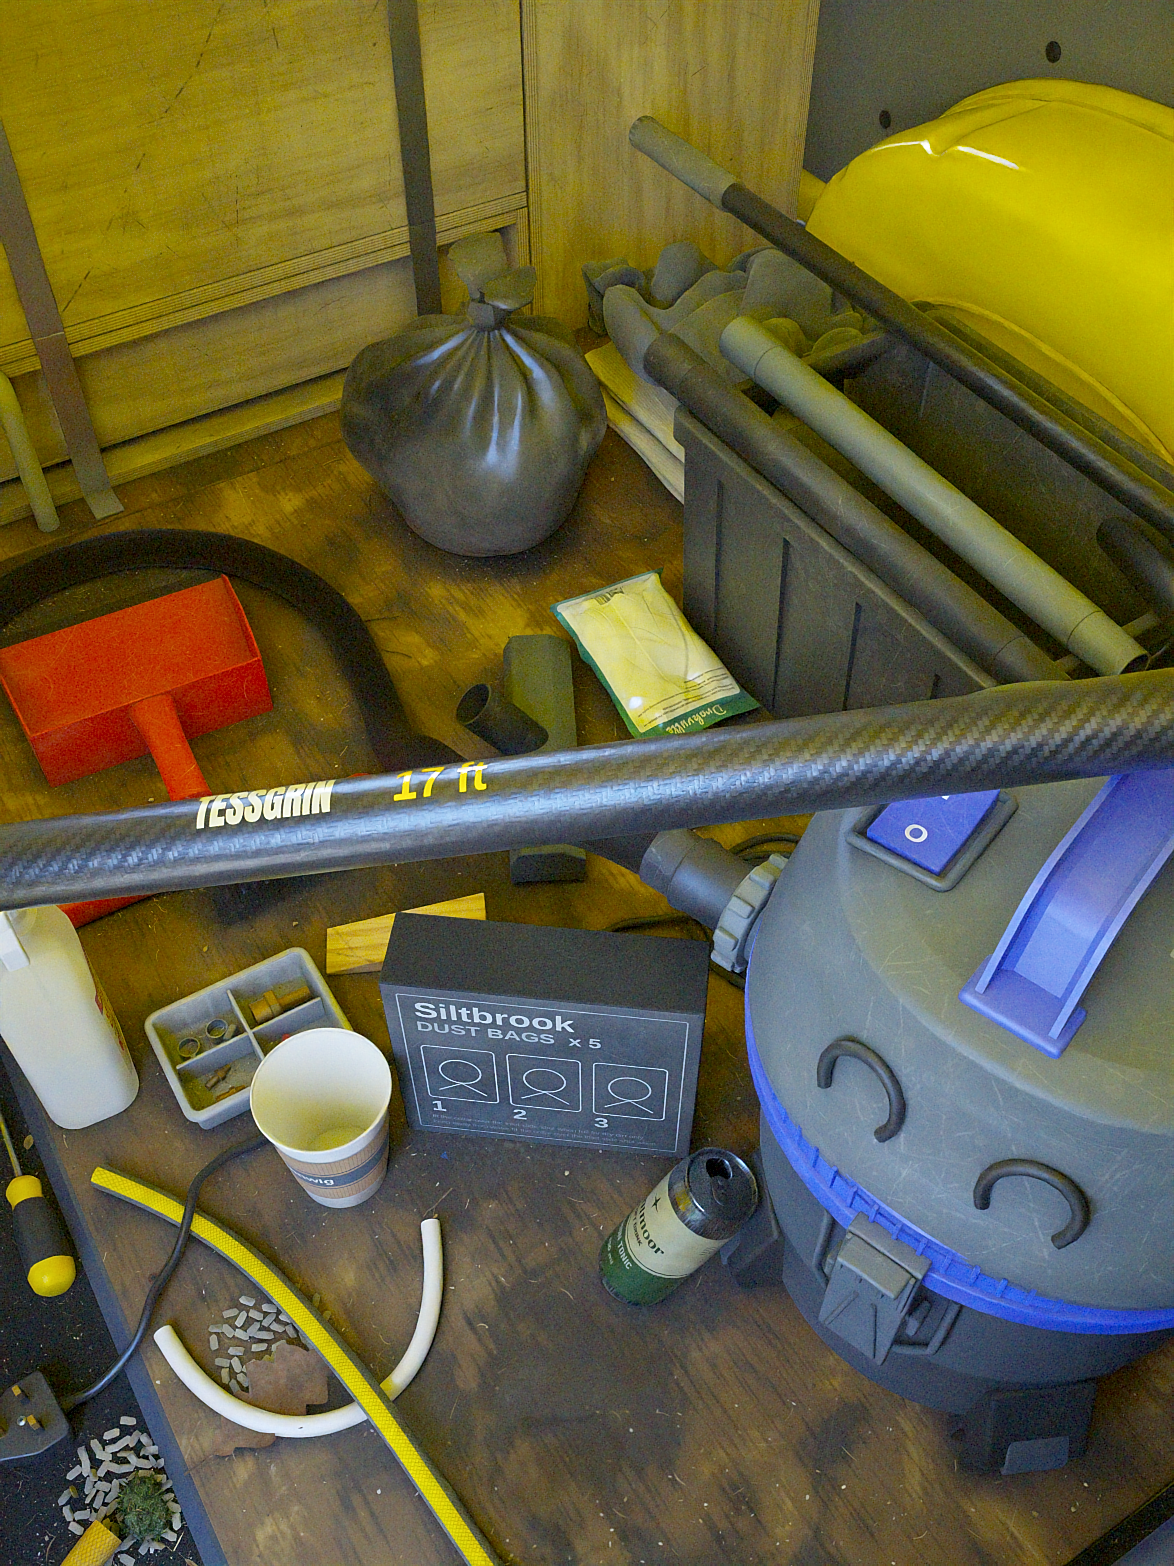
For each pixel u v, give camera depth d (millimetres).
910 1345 750
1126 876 598
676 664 1275
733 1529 848
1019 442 1257
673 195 1656
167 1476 878
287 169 1386
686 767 617
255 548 1380
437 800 635
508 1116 988
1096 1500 857
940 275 1468
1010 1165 602
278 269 1451
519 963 887
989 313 1427
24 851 668
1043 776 602
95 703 1293
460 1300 940
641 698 1250
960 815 658
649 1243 878
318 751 1258
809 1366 912
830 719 617
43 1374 894
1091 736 590
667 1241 866
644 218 1656
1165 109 1390
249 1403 891
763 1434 885
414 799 637
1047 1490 862
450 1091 971
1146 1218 597
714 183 1392
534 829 632
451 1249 963
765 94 1630
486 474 1285
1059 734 592
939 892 638
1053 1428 799
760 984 709
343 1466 872
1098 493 1201
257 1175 998
